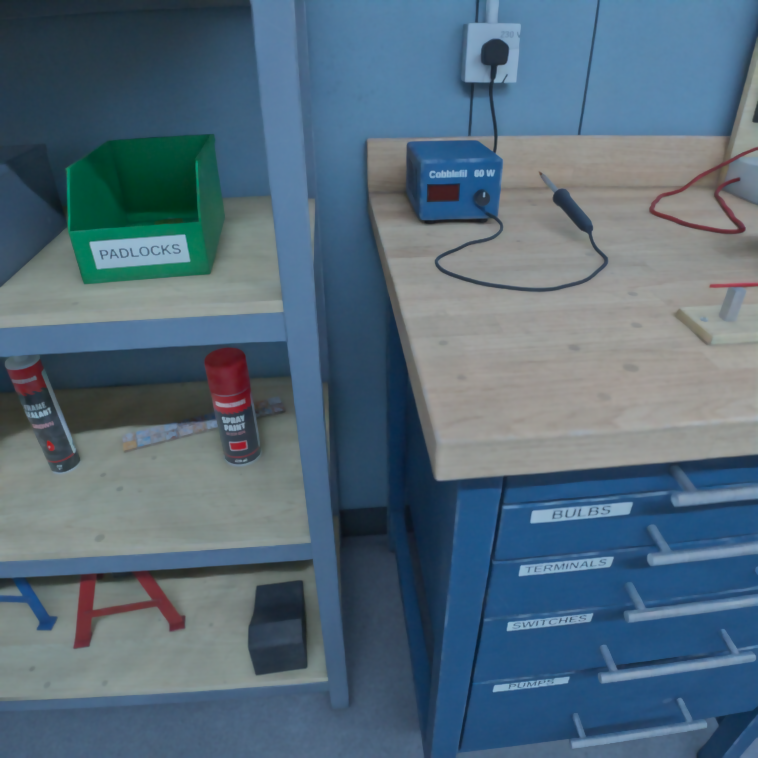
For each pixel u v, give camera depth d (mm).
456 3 836
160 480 906
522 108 929
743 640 693
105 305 594
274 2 447
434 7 836
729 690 771
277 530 815
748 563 597
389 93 899
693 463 499
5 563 781
